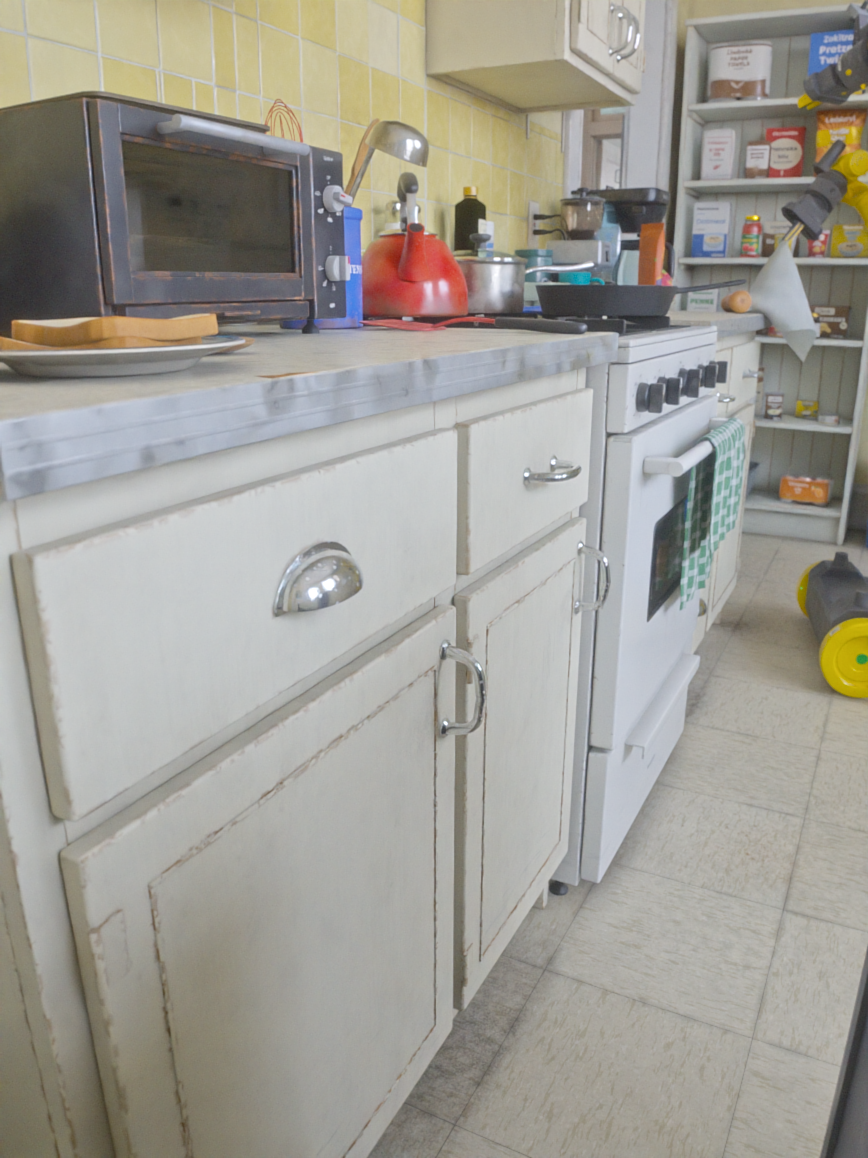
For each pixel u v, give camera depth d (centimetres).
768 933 139.9
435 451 79.7
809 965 132.9
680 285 364.2
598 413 121.9
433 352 77.5
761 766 190.1
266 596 60.6
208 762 59.1
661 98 333.5
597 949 137.0
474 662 85.8
